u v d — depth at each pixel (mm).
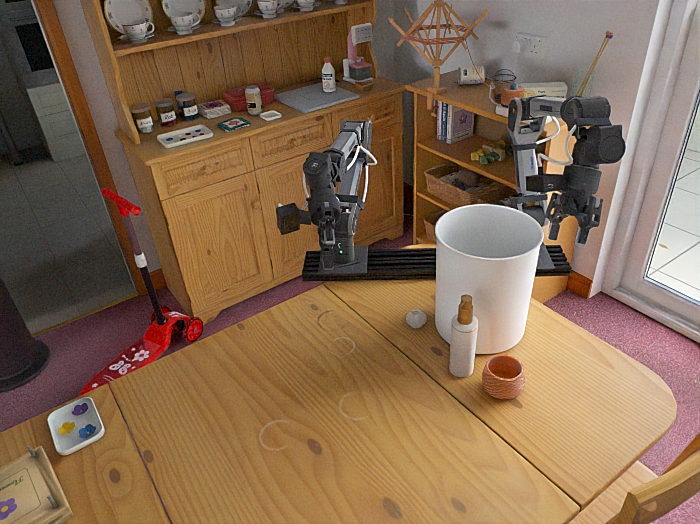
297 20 2631
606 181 2279
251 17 2415
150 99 2397
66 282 2955
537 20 2266
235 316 2631
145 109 2264
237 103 2443
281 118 2374
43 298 2847
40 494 1017
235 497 1023
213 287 2537
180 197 2241
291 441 1119
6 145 4545
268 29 2568
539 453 1062
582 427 1105
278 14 2435
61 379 2352
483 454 1067
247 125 2316
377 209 2931
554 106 1219
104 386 1277
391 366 1275
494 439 1094
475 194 2579
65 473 1089
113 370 2273
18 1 3693
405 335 1359
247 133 2269
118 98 2177
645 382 1192
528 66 2385
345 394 1213
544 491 996
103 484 1063
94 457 1116
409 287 1518
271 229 2580
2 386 2308
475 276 1159
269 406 1198
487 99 2299
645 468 1351
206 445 1123
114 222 2579
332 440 1115
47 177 4110
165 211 2230
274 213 2549
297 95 2585
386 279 1550
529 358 1271
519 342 1316
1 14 3670
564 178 1156
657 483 834
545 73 2328
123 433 1161
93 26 2067
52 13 2071
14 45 3786
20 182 4064
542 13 2235
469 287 1182
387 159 2816
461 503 986
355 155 1480
